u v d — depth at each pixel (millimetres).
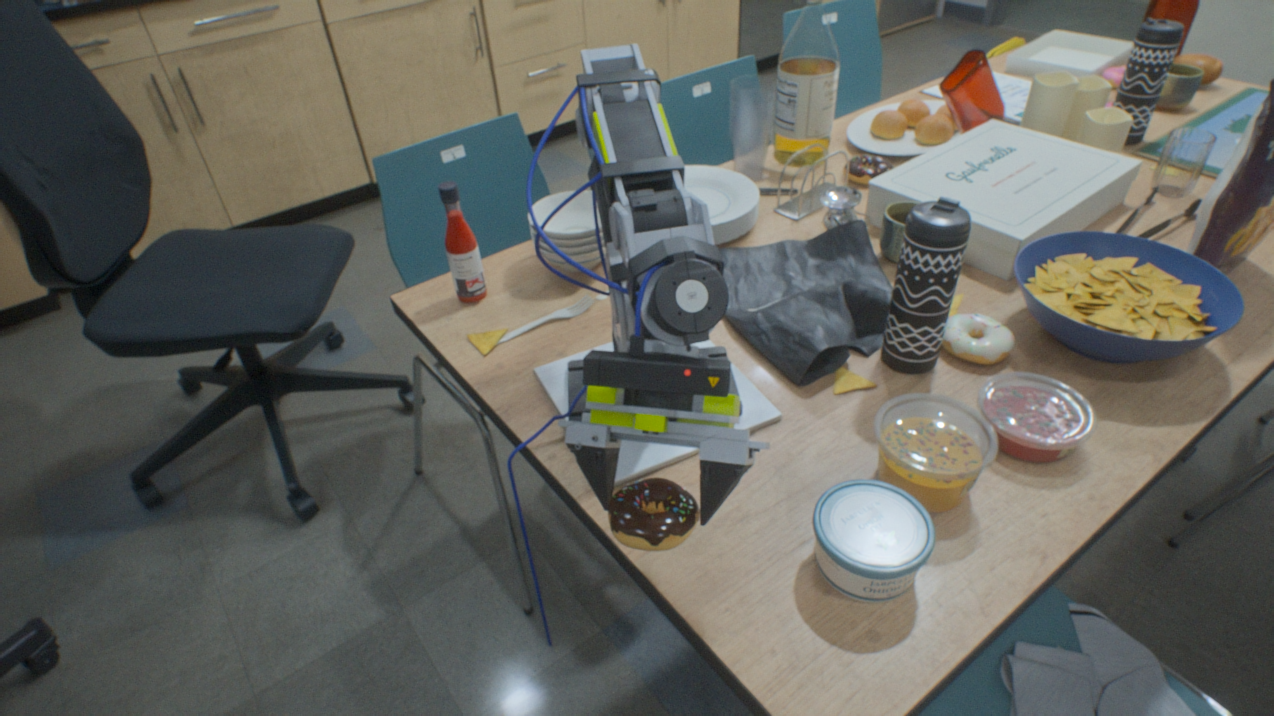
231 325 1580
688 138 1765
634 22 3363
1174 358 943
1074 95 1331
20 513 1852
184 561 1706
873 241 1208
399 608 1576
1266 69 2903
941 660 652
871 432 873
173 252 1805
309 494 1769
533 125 3305
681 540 663
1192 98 1518
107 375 2277
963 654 655
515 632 1517
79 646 1550
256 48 2539
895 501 720
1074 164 1220
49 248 1470
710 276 609
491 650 1489
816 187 1360
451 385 1457
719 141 1820
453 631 1527
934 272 851
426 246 1552
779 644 673
